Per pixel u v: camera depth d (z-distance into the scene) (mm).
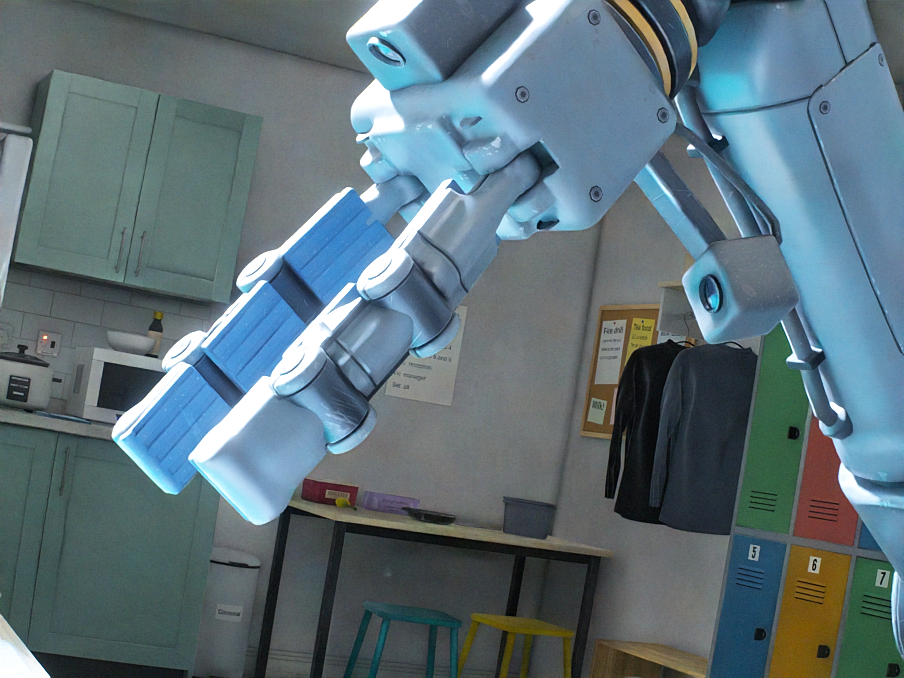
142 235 5431
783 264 438
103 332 5686
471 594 6359
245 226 5931
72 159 5324
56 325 5608
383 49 402
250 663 5929
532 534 5850
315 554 6064
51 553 5039
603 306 6442
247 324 410
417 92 406
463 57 398
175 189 5490
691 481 5059
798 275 498
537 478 6487
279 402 353
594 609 6092
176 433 400
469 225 377
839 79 462
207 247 5544
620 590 5945
